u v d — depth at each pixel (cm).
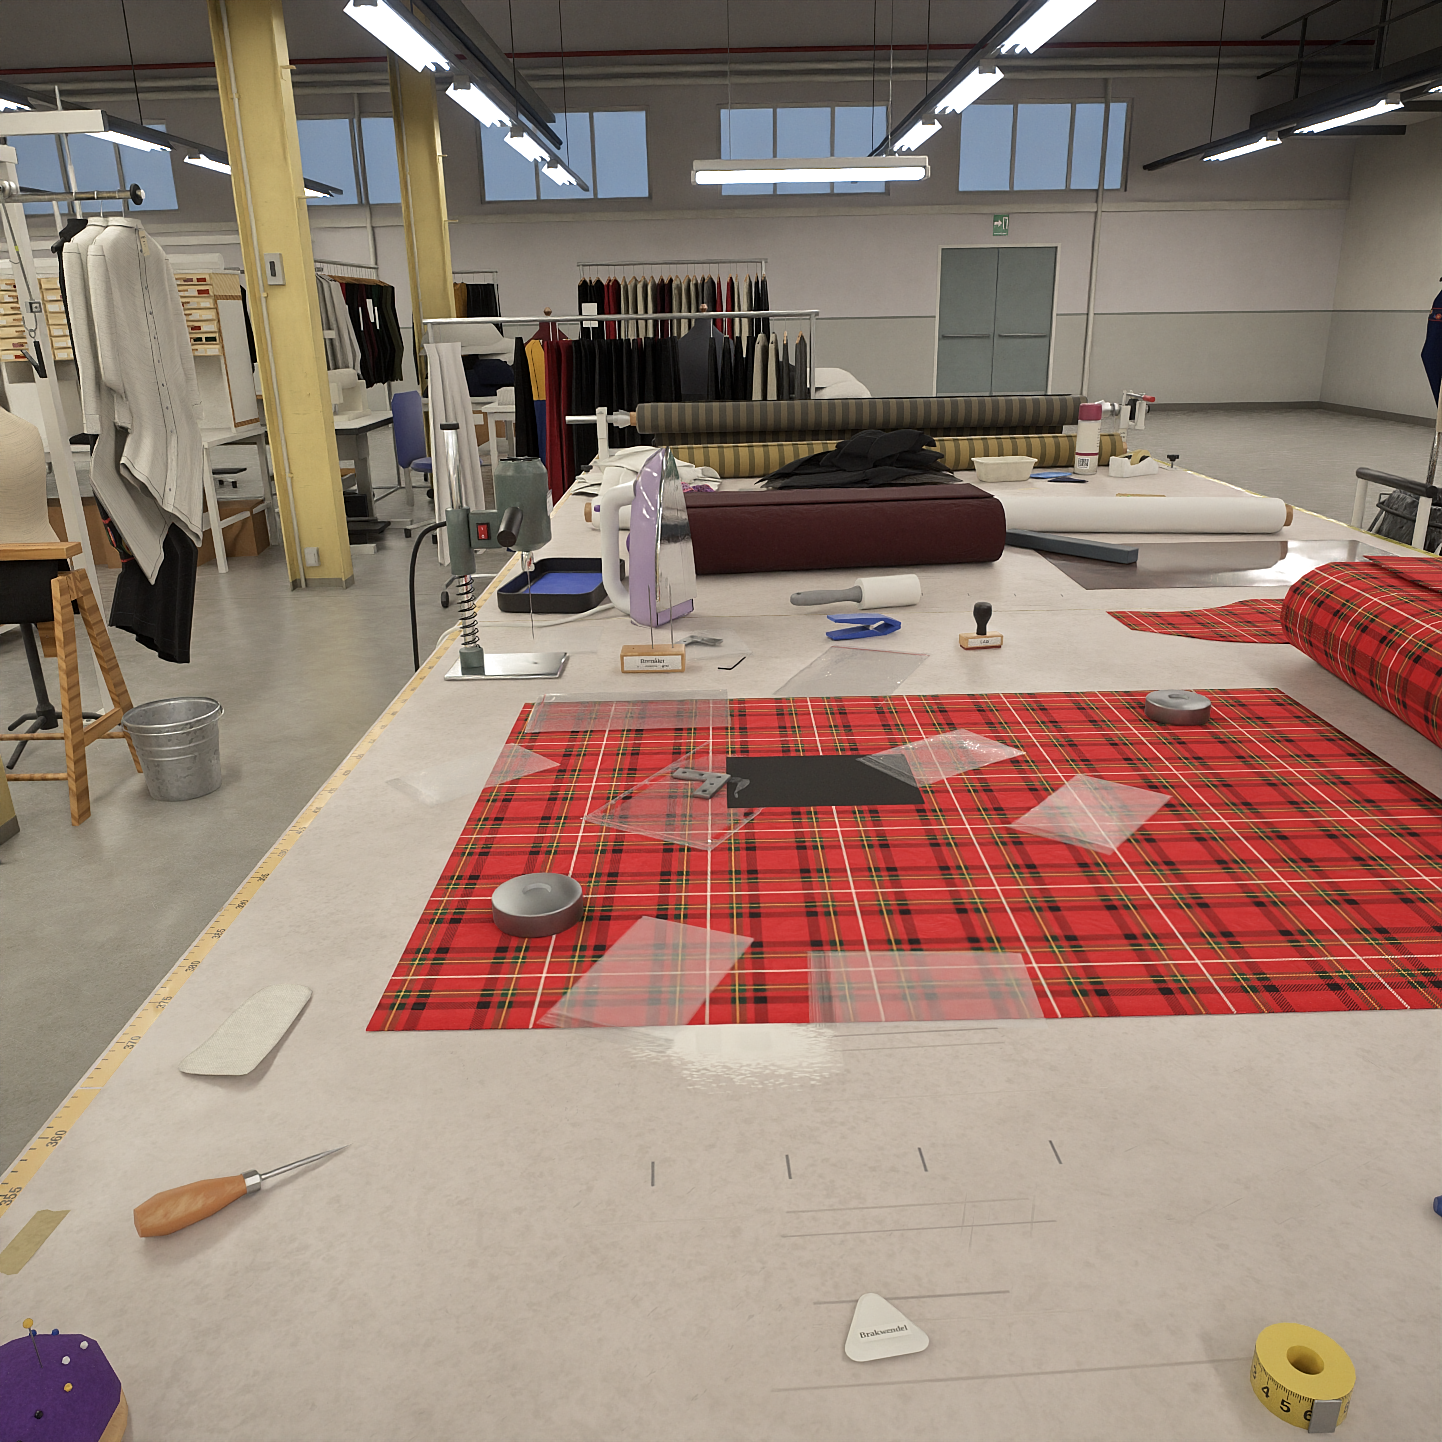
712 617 188.4
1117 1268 59.5
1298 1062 75.4
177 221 1463.5
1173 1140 68.6
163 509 372.8
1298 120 1069.0
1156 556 226.7
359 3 532.2
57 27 1387.0
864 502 219.3
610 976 86.7
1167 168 1448.3
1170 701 136.6
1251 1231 61.7
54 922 278.8
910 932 92.0
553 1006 83.1
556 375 551.5
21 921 279.5
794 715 141.7
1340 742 129.4
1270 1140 68.4
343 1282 59.6
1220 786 118.4
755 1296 58.4
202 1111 72.9
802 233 1473.2
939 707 143.5
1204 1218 62.6
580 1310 57.7
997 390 1545.8
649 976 86.6
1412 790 116.4
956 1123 70.5
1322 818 110.5
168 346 365.6
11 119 341.1
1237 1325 56.0
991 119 1438.4
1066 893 97.5
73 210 1468.0
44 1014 241.4
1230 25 1393.4
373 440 1375.4
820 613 189.5
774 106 1429.8
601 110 1430.4
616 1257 61.0
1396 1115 70.2
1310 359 1528.5
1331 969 85.5
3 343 667.4
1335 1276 58.6
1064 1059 76.3
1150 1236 61.5
